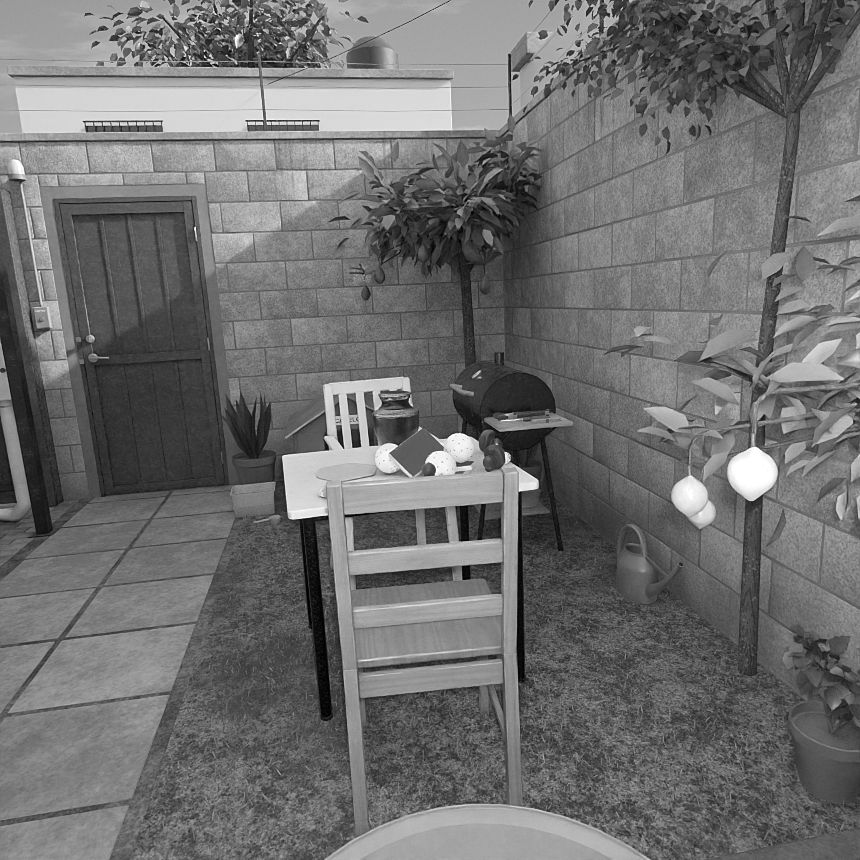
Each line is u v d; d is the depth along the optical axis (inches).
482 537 136.91
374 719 79.23
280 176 172.34
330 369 184.75
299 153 172.04
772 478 29.81
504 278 187.48
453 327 188.67
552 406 120.97
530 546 130.80
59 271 167.68
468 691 83.91
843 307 68.25
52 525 158.57
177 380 178.59
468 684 61.00
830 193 68.58
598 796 65.50
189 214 170.40
